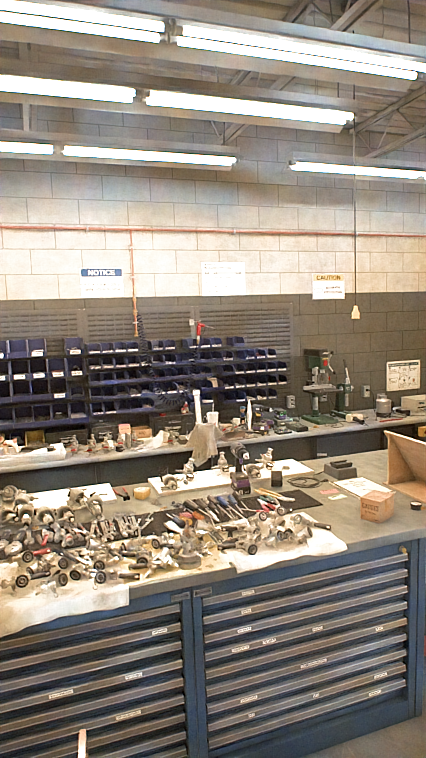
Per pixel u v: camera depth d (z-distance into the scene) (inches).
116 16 74.05
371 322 212.29
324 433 180.64
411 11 120.67
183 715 77.79
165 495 107.70
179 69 147.30
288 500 100.86
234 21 79.49
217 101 103.81
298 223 196.91
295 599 82.16
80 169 169.19
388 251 211.47
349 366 210.99
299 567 81.35
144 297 180.53
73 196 169.36
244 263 191.27
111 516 97.42
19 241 165.41
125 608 72.55
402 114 174.19
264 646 82.32
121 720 74.36
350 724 88.05
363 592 87.71
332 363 208.20
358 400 214.14
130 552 79.73
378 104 176.35
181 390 179.95
